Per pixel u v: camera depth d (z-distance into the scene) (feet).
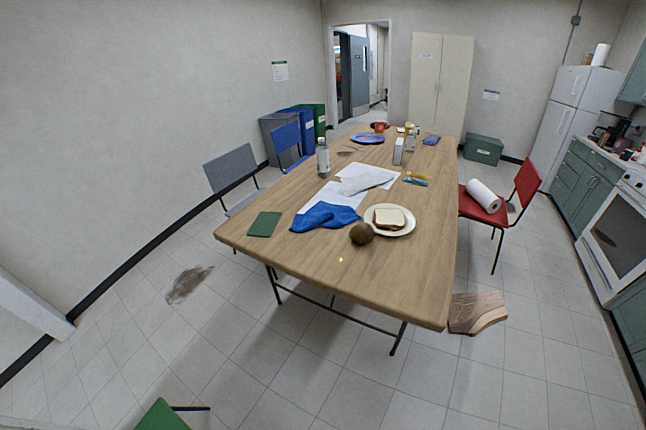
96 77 3.313
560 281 3.935
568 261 4.336
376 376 3.256
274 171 9.802
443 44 7.319
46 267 3.276
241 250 2.590
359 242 2.332
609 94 3.762
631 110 3.529
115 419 2.406
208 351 3.724
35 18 1.840
